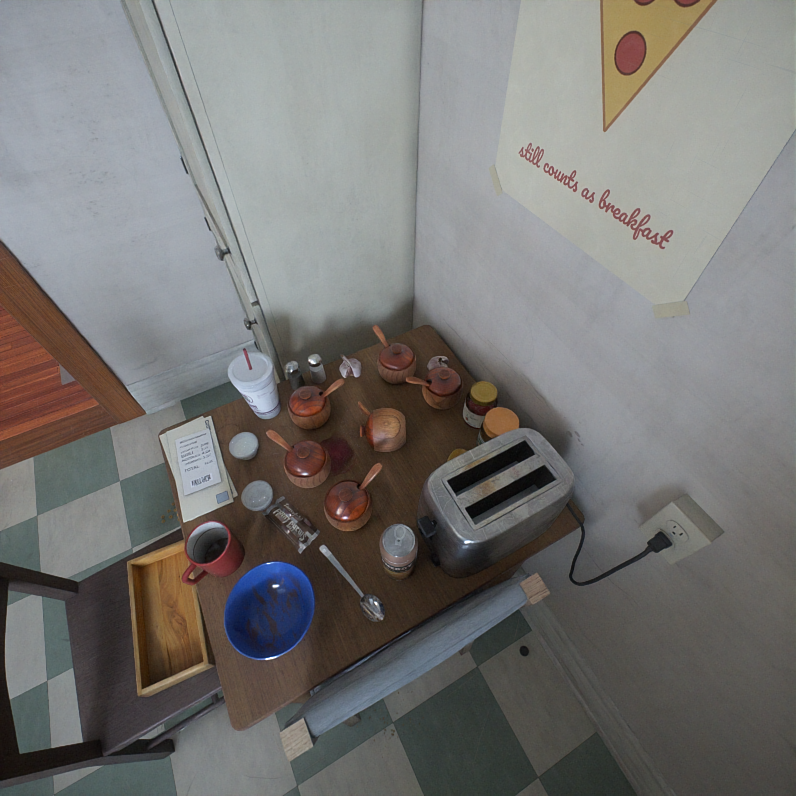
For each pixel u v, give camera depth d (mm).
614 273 628
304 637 789
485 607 663
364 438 1025
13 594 1537
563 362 813
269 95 758
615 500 836
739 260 477
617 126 538
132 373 1802
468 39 706
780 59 382
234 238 938
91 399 2019
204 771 1259
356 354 1175
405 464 986
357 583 841
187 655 1021
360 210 1010
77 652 1036
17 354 2182
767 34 383
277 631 790
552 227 700
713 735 853
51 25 1010
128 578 1081
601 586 1008
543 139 647
